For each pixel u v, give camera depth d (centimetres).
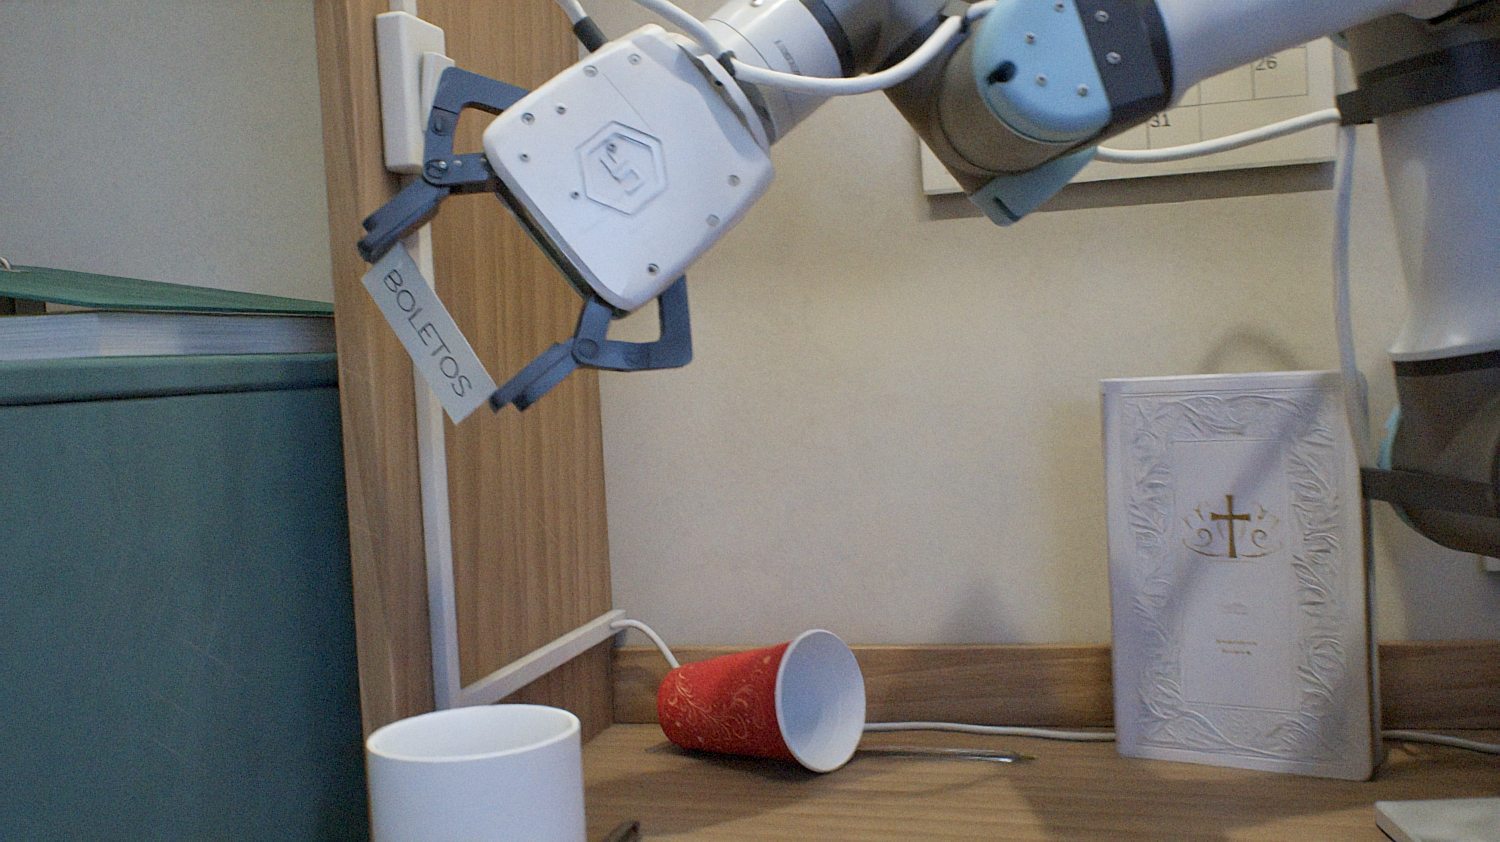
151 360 59.4
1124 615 82.0
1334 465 75.3
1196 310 87.8
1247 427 77.6
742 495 95.3
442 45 73.3
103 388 56.4
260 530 66.2
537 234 66.6
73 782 54.0
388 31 69.7
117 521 57.0
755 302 94.5
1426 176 67.5
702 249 63.9
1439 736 81.4
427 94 70.5
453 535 75.5
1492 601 84.6
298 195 102.1
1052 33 54.4
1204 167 86.4
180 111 104.1
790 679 88.5
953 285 91.3
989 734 88.9
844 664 86.4
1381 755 77.3
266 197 102.8
